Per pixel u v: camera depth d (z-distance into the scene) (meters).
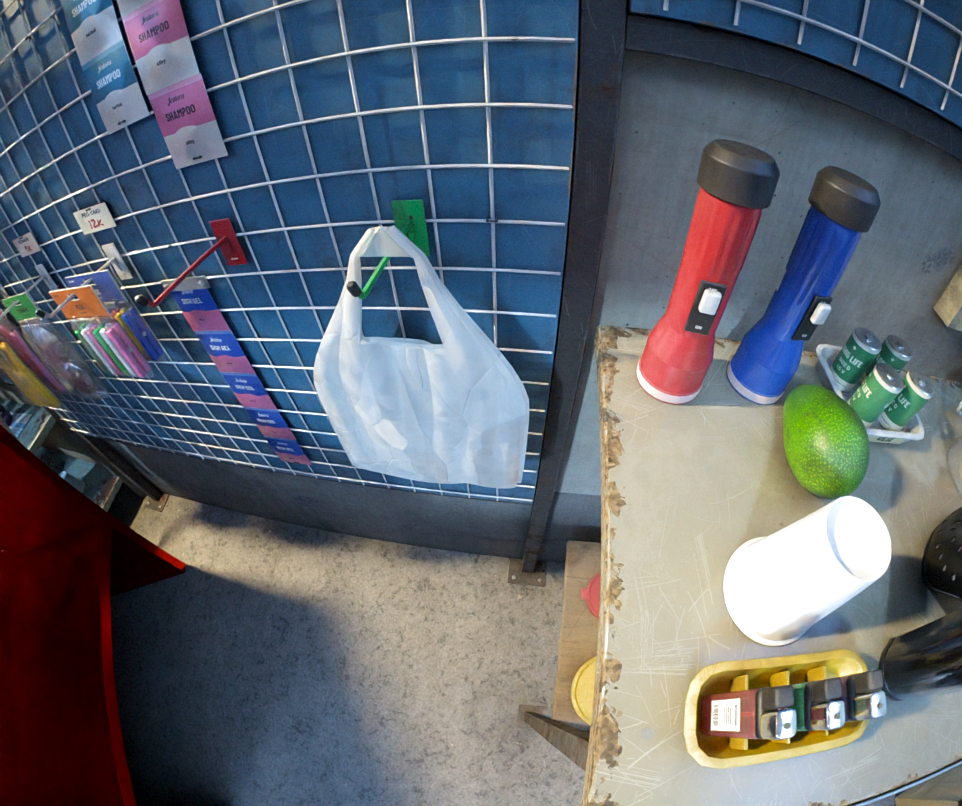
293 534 1.204
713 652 0.206
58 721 0.491
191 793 0.697
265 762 0.783
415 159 0.299
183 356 0.552
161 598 1.063
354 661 0.967
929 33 0.101
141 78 0.226
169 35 0.197
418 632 1.014
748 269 0.363
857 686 0.121
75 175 0.307
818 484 0.232
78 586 0.699
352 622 1.034
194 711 0.852
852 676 0.128
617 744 0.181
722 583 0.233
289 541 1.189
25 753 0.418
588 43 0.211
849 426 0.219
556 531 0.938
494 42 0.217
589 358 0.507
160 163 0.305
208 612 1.043
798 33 0.155
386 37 0.220
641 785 0.164
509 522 0.932
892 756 0.129
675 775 0.164
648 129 0.283
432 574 1.113
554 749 0.803
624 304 0.434
